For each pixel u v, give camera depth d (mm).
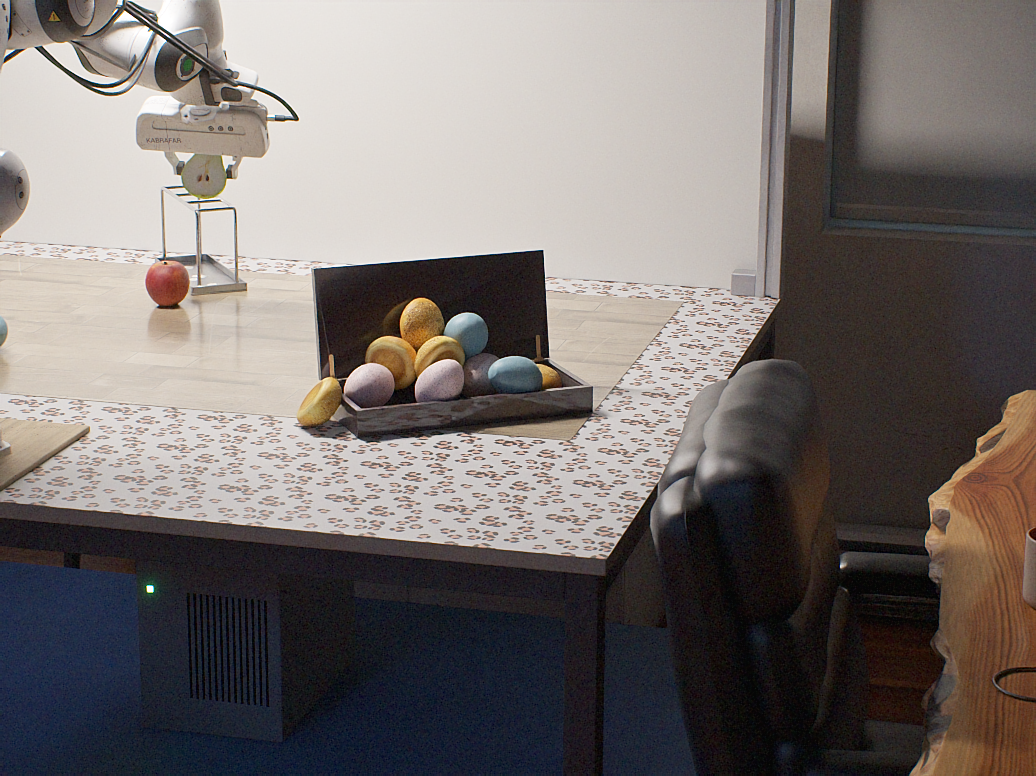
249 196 4113
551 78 3927
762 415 2690
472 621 4098
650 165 3923
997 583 2760
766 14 3772
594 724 2782
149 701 3658
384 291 3289
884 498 4727
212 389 3357
